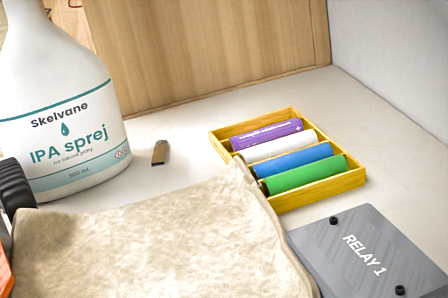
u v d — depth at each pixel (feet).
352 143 1.656
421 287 1.017
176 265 1.317
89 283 1.324
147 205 1.541
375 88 1.897
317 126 1.776
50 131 1.599
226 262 1.292
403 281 1.039
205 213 1.461
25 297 1.287
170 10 1.950
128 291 1.276
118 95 2.062
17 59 1.511
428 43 1.498
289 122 1.674
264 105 1.964
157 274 1.305
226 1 1.975
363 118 1.764
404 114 1.756
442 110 1.535
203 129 1.904
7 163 1.474
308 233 1.207
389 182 1.466
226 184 1.532
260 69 2.129
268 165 1.508
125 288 1.286
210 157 1.745
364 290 1.042
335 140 1.688
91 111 1.624
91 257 1.404
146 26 1.960
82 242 1.462
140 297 1.252
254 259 1.285
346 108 1.838
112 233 1.469
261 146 1.590
